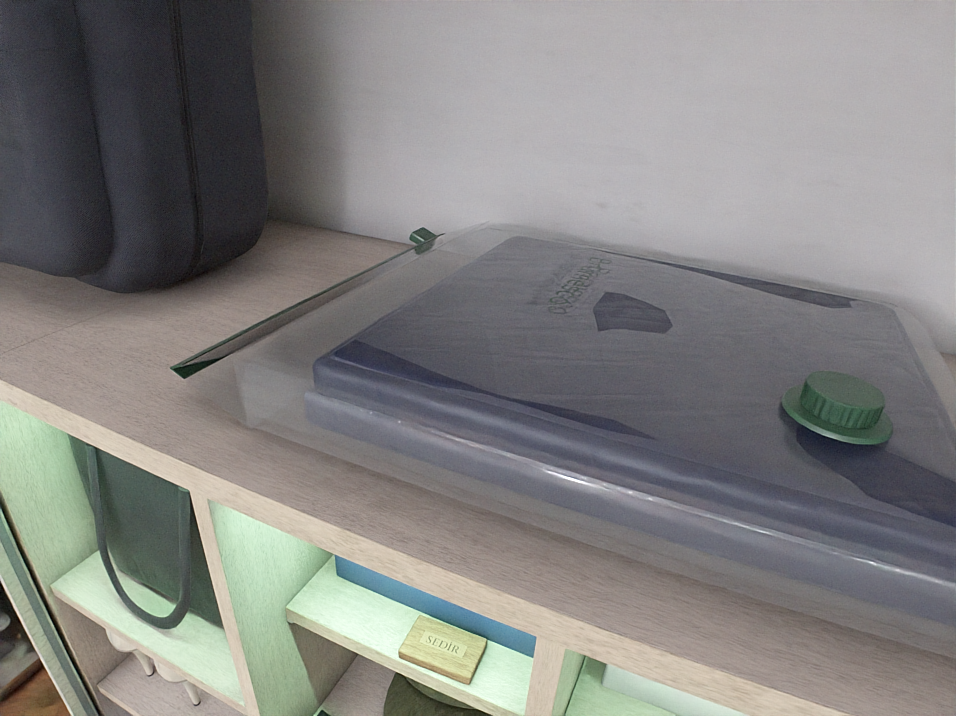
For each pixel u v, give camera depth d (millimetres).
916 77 496
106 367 449
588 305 468
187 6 473
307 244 756
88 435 393
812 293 532
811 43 520
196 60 497
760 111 560
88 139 455
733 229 615
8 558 649
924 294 563
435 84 681
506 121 666
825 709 235
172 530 624
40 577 688
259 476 348
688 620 274
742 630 269
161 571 671
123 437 373
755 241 611
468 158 702
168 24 461
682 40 562
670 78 581
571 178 663
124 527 668
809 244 590
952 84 486
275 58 752
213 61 515
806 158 560
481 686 505
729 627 271
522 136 666
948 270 546
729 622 273
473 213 729
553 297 465
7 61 405
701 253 638
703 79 569
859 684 244
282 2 715
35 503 665
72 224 469
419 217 762
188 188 524
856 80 517
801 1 509
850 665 253
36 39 401
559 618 275
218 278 633
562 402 334
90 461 633
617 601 282
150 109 469
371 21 680
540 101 642
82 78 436
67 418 397
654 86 590
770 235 602
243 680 545
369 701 691
